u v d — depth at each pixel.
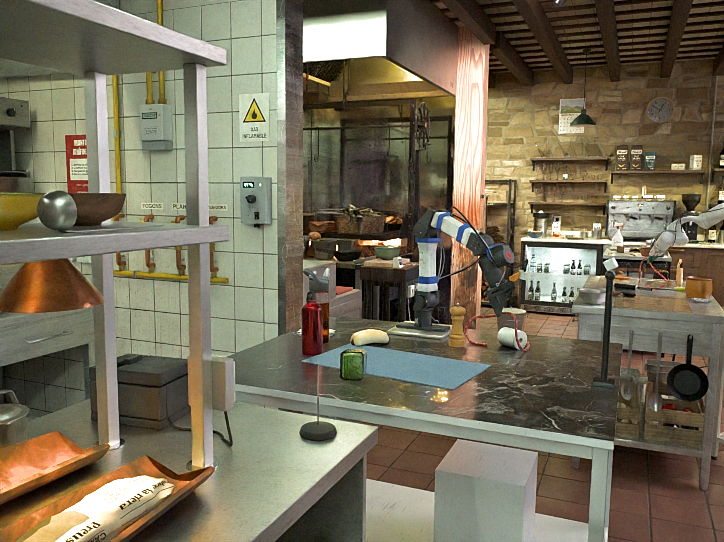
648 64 7.463
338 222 5.340
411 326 2.415
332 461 1.261
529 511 2.105
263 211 2.673
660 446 3.161
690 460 3.464
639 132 7.572
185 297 2.952
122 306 3.112
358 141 6.456
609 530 2.728
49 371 3.365
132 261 3.056
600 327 3.208
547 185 8.052
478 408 1.559
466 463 2.127
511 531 1.997
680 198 7.481
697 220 3.535
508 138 8.184
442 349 2.151
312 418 1.501
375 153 6.397
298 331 2.347
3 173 3.192
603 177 7.781
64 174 3.170
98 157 1.240
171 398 1.448
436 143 6.139
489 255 2.141
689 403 3.580
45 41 0.979
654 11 5.294
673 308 3.149
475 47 5.887
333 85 6.319
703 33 6.083
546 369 1.916
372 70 6.310
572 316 7.587
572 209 7.975
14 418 1.264
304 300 2.949
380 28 4.300
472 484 2.032
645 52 6.905
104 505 0.941
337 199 6.621
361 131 6.432
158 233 1.010
